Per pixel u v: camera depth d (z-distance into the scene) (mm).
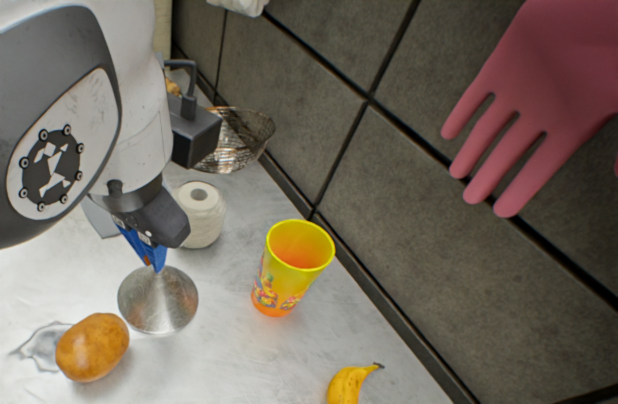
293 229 482
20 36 130
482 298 429
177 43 958
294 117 632
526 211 363
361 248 580
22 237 167
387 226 522
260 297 518
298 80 597
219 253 600
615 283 319
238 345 513
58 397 469
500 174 324
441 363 512
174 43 989
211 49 813
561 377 379
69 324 524
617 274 316
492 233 398
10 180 139
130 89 202
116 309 539
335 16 497
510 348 417
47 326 521
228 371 493
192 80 295
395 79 446
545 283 367
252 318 537
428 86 413
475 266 425
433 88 409
